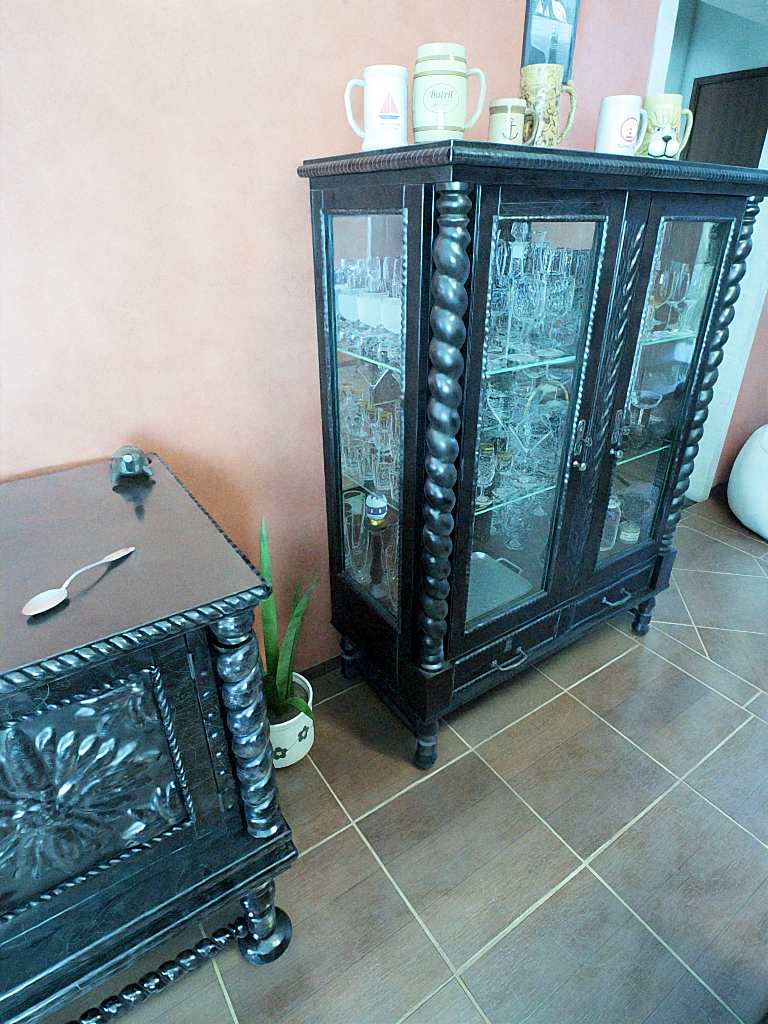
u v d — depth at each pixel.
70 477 1.171
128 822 0.963
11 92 0.983
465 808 1.557
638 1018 1.138
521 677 1.998
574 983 1.194
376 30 1.283
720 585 2.488
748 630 2.219
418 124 1.103
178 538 0.953
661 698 1.909
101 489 1.121
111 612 0.777
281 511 1.646
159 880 1.033
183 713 0.929
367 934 1.280
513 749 1.729
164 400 1.340
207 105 1.158
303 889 1.367
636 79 1.768
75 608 0.784
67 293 1.149
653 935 1.275
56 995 0.928
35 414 1.200
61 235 1.105
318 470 1.664
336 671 2.024
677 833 1.489
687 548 2.763
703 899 1.342
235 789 1.068
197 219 1.230
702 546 2.780
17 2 0.942
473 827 1.508
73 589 0.824
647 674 2.009
